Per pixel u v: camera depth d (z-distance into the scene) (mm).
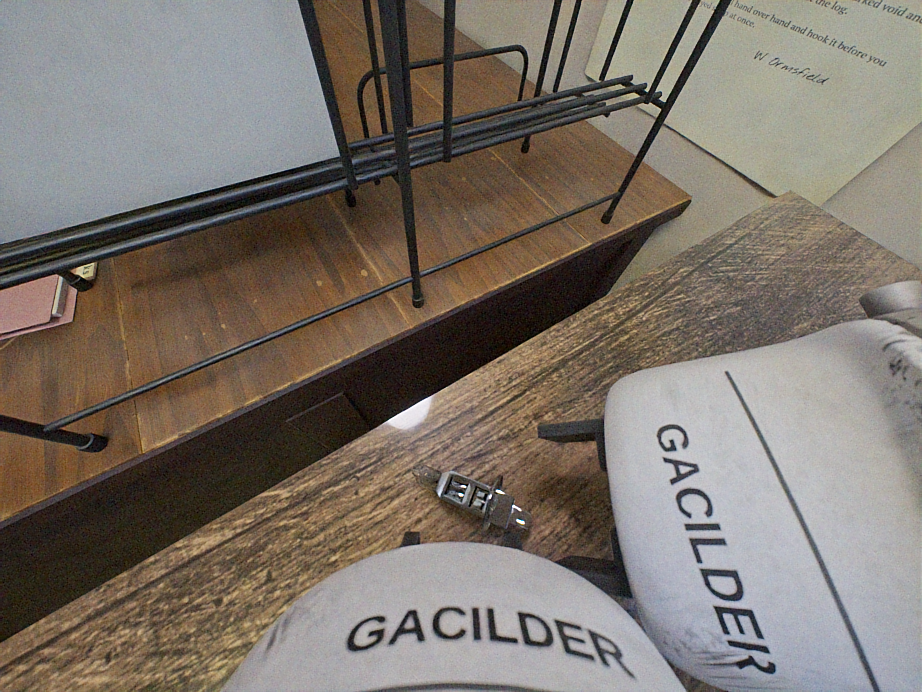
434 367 482
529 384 166
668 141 462
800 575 54
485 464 145
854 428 55
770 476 59
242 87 148
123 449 232
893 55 278
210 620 112
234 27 130
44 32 108
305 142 185
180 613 113
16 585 325
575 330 185
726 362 79
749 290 211
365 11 211
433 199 396
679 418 74
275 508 131
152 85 132
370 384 409
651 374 89
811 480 56
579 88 278
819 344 67
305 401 339
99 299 292
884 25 276
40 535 272
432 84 547
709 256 225
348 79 535
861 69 295
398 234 361
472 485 129
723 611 59
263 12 131
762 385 68
